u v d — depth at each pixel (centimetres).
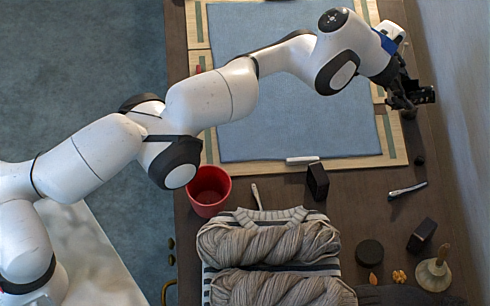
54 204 217.2
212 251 196.0
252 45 243.6
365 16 249.9
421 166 227.0
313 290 190.9
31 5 381.0
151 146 178.4
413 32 264.3
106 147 172.7
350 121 232.2
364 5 251.9
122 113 183.3
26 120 352.5
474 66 211.4
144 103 183.9
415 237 208.1
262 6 250.4
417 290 206.4
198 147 180.3
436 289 209.7
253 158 225.9
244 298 189.5
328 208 220.4
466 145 221.0
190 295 208.3
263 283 192.1
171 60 241.5
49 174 172.7
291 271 200.4
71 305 204.6
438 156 246.0
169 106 178.9
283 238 195.2
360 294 204.8
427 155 228.7
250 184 223.2
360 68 198.6
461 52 220.5
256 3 250.9
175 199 220.6
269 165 225.5
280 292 190.6
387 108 234.9
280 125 231.0
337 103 234.8
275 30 246.3
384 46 197.1
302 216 206.6
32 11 379.4
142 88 361.5
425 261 212.9
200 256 196.7
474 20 209.6
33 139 348.3
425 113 235.0
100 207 334.4
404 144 229.6
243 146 227.6
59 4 381.7
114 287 207.0
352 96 236.1
